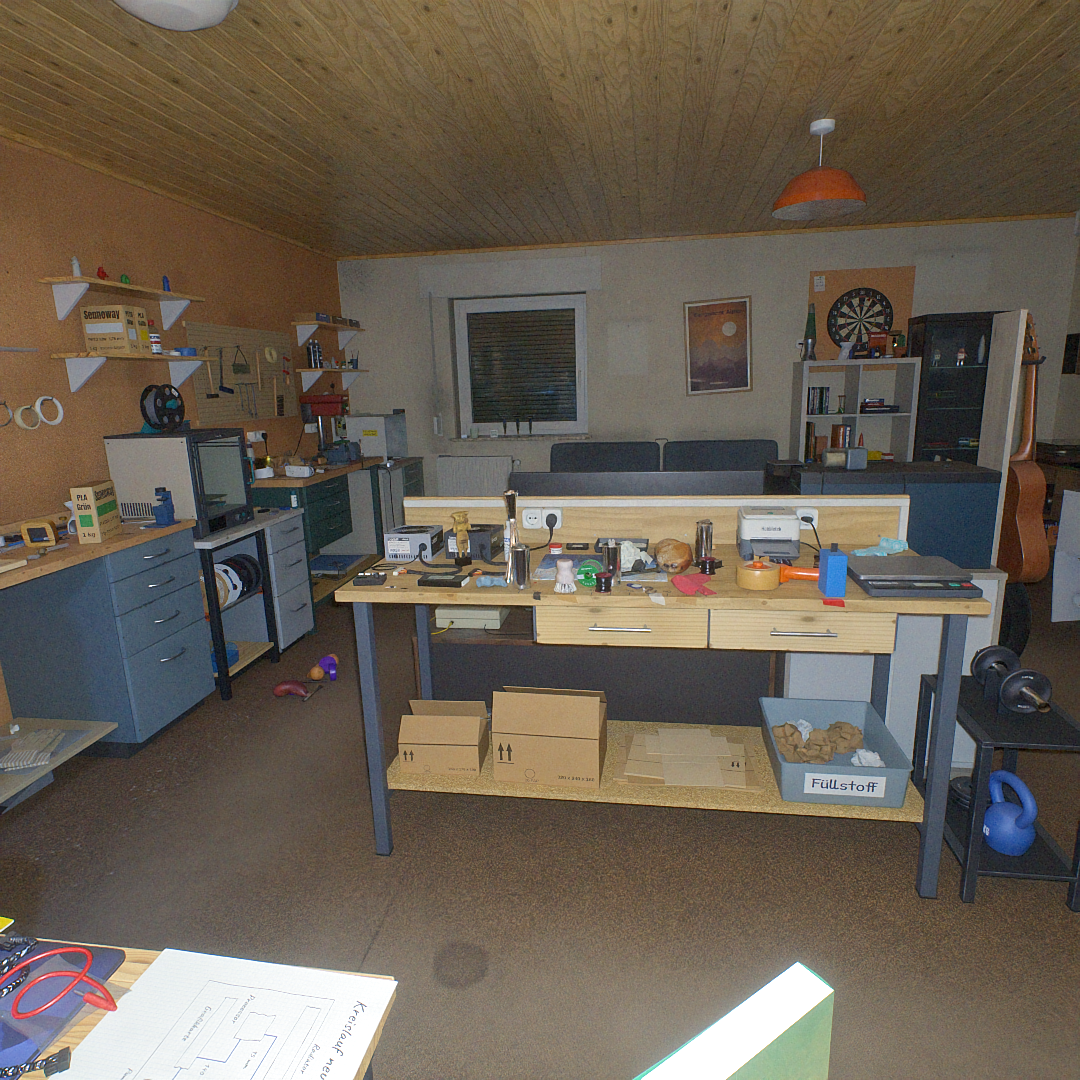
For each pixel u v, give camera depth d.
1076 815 2.183
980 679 1.973
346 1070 0.671
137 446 2.961
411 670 3.444
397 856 2.088
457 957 1.714
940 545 2.245
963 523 2.219
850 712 2.261
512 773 2.080
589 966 1.676
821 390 5.028
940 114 2.818
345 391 5.706
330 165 3.231
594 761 2.020
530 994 1.604
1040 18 2.063
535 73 2.329
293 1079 0.664
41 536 2.480
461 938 1.772
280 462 3.907
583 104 2.604
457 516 2.046
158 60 2.159
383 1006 0.739
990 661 1.956
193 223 3.805
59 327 2.948
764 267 5.076
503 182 3.590
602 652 2.469
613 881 1.957
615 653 2.462
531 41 2.114
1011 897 1.854
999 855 1.866
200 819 2.297
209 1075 0.670
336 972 0.785
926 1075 1.393
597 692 2.136
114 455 2.987
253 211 4.025
